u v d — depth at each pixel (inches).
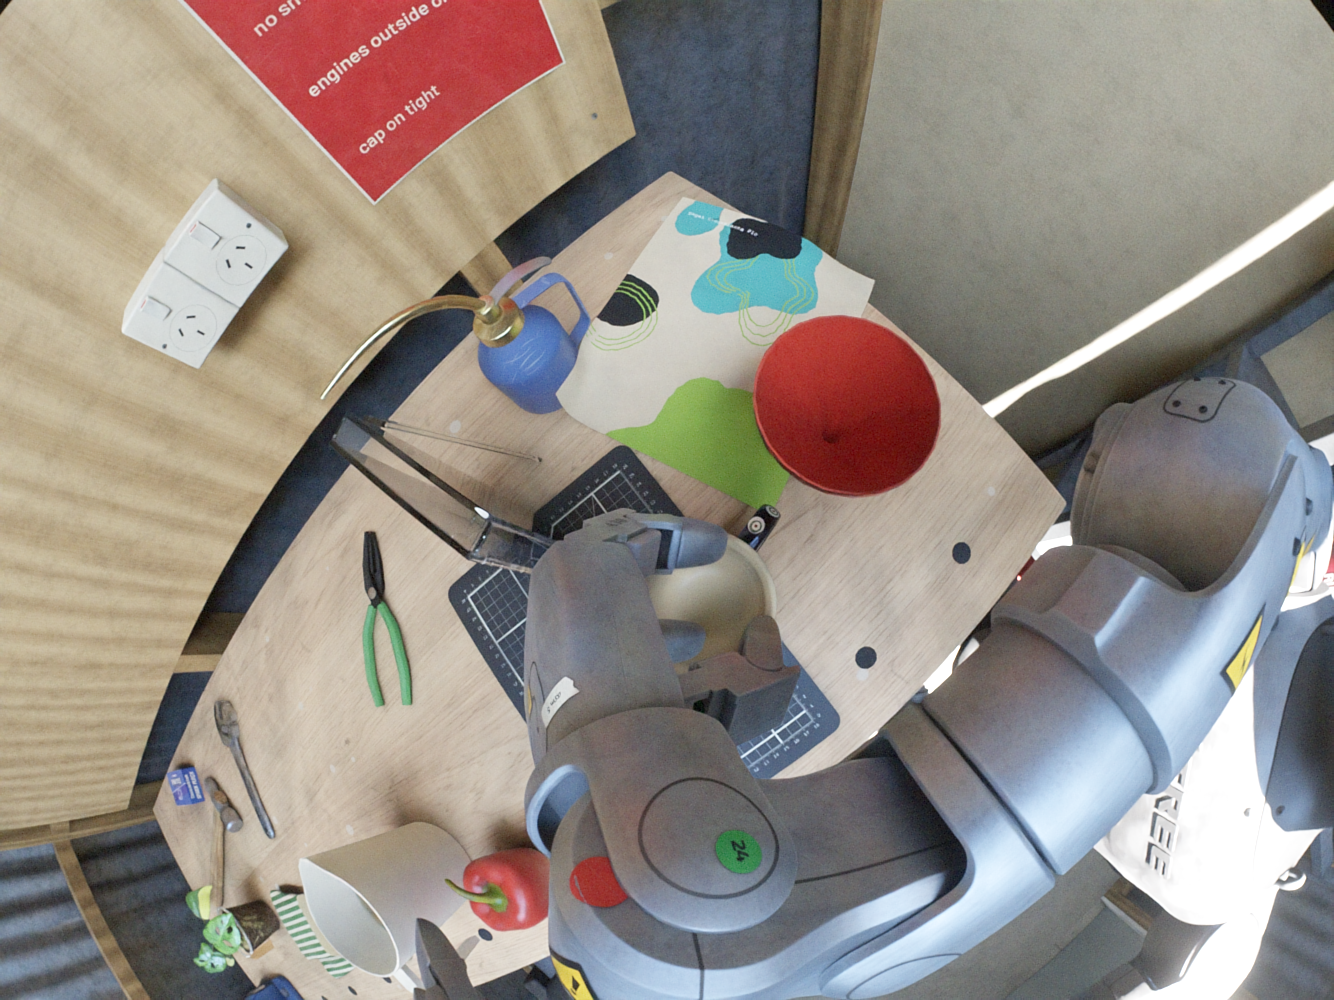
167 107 3.91
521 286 18.05
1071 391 25.96
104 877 12.05
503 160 12.80
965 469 13.88
